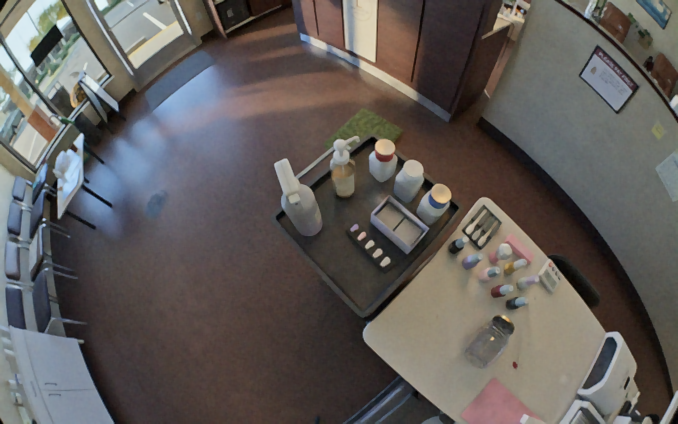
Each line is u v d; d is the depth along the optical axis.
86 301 1.267
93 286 1.321
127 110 2.105
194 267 1.378
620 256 1.090
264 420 1.033
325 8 1.614
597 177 1.043
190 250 1.420
